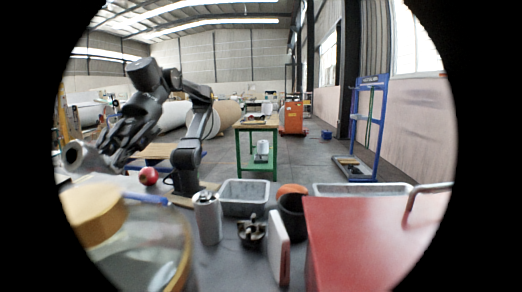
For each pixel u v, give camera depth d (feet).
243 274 1.037
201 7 61.327
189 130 2.058
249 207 1.531
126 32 70.218
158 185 2.187
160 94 1.265
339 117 14.548
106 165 0.821
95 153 0.720
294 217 1.174
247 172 8.968
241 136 16.774
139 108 1.064
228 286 0.958
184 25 76.283
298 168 9.252
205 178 8.456
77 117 17.242
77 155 0.639
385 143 9.902
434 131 6.112
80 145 0.652
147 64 1.094
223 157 11.247
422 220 0.686
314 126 20.571
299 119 15.397
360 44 12.561
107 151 0.955
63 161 0.624
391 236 0.635
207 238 1.251
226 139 15.812
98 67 63.699
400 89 8.342
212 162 10.460
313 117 28.055
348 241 0.643
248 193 1.873
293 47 65.891
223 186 1.750
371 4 11.057
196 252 1.205
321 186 1.911
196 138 1.958
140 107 1.065
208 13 66.913
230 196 1.876
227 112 17.796
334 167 9.202
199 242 1.299
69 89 51.193
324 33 25.099
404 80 7.958
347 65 13.376
